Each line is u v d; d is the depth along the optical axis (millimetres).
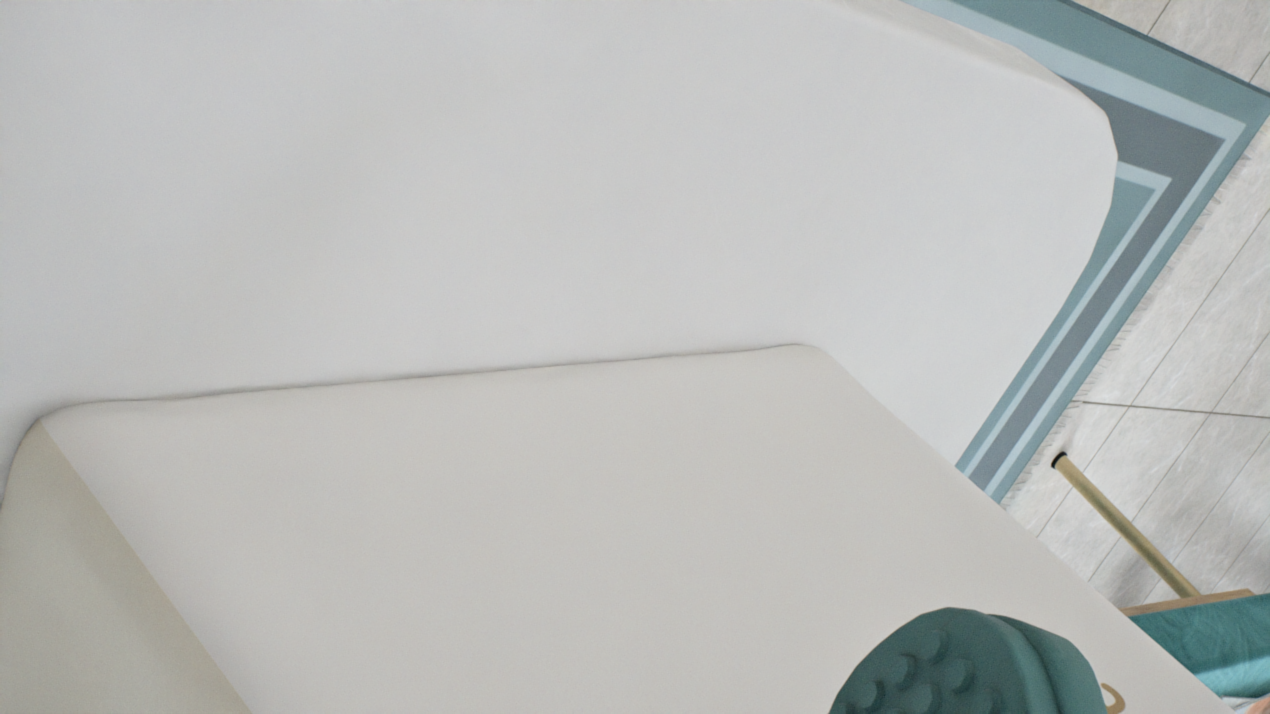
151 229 289
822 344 446
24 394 293
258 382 326
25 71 257
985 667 149
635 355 397
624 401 377
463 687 281
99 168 275
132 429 299
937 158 427
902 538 377
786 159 389
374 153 310
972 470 2451
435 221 330
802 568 351
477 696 280
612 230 365
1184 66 2136
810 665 324
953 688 150
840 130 395
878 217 427
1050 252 494
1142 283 2434
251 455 309
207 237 298
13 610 302
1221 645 2169
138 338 301
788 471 382
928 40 397
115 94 269
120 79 268
